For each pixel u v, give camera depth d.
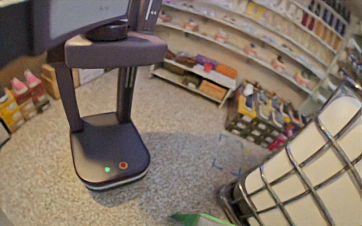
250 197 0.765
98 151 0.810
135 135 0.989
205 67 1.792
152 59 0.486
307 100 1.743
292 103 1.971
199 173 1.188
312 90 1.712
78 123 0.814
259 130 1.544
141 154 0.892
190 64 1.768
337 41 1.116
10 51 0.081
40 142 0.909
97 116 1.007
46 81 1.169
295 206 0.494
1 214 0.333
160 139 1.357
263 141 1.605
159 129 1.446
